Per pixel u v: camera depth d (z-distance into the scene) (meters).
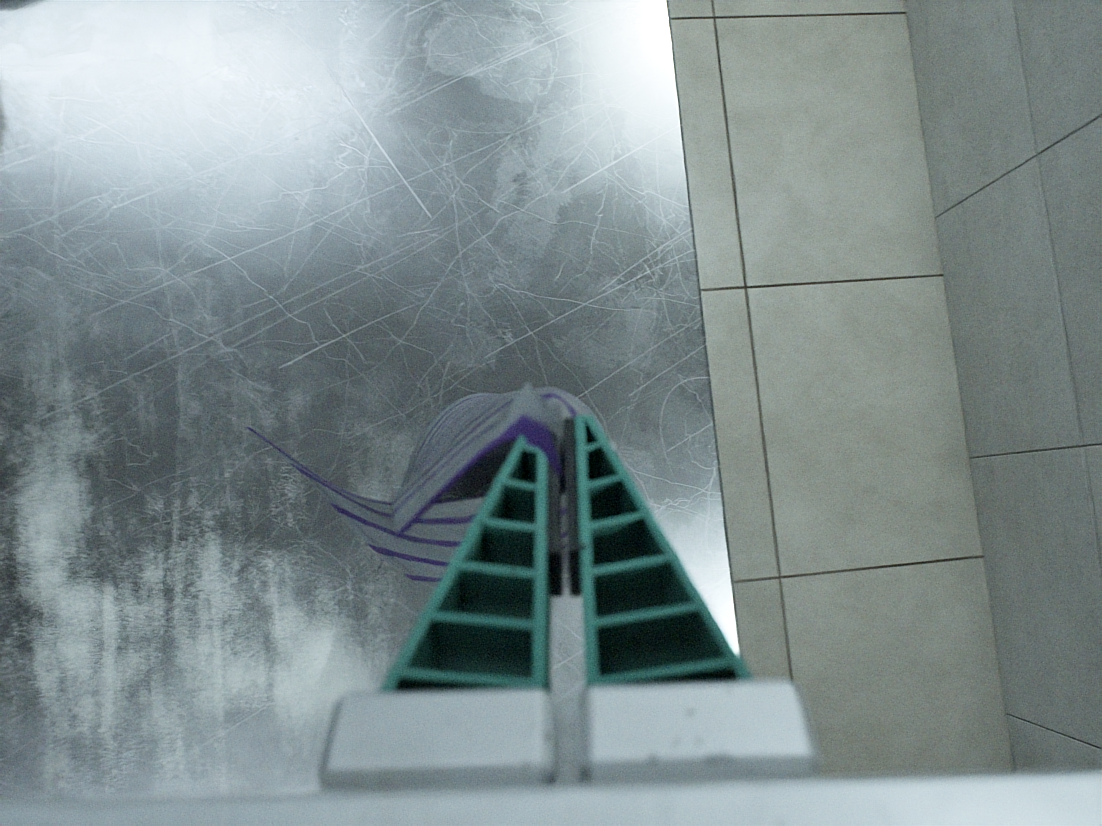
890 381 1.532
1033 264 1.325
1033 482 1.364
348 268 0.576
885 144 1.586
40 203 0.559
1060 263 1.267
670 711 0.096
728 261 1.526
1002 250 1.395
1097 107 1.173
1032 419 1.355
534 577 0.117
